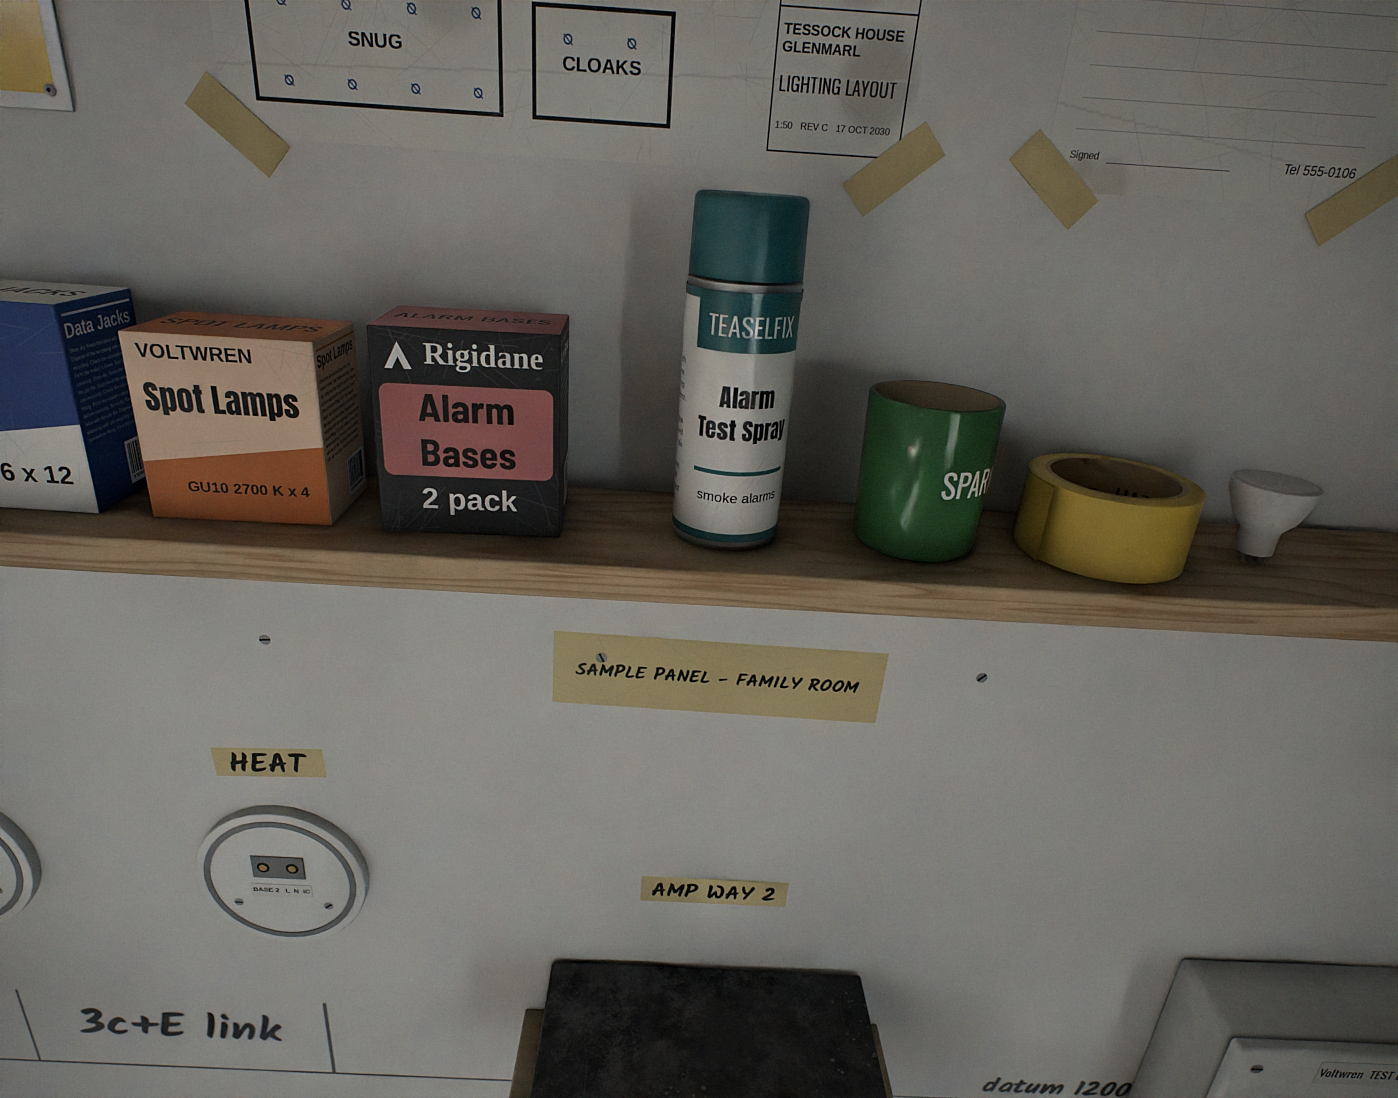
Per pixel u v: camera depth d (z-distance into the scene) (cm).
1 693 53.7
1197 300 58.1
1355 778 56.3
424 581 50.2
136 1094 68.3
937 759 55.7
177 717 54.4
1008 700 54.0
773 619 51.7
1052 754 55.6
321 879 58.4
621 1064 55.2
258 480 51.4
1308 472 62.9
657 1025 57.9
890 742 55.2
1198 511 51.7
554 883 59.7
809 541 55.2
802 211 46.7
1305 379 60.2
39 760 55.7
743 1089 54.2
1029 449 62.2
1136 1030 65.5
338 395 52.7
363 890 58.8
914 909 60.7
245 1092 68.2
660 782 56.4
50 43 51.8
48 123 53.8
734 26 51.6
